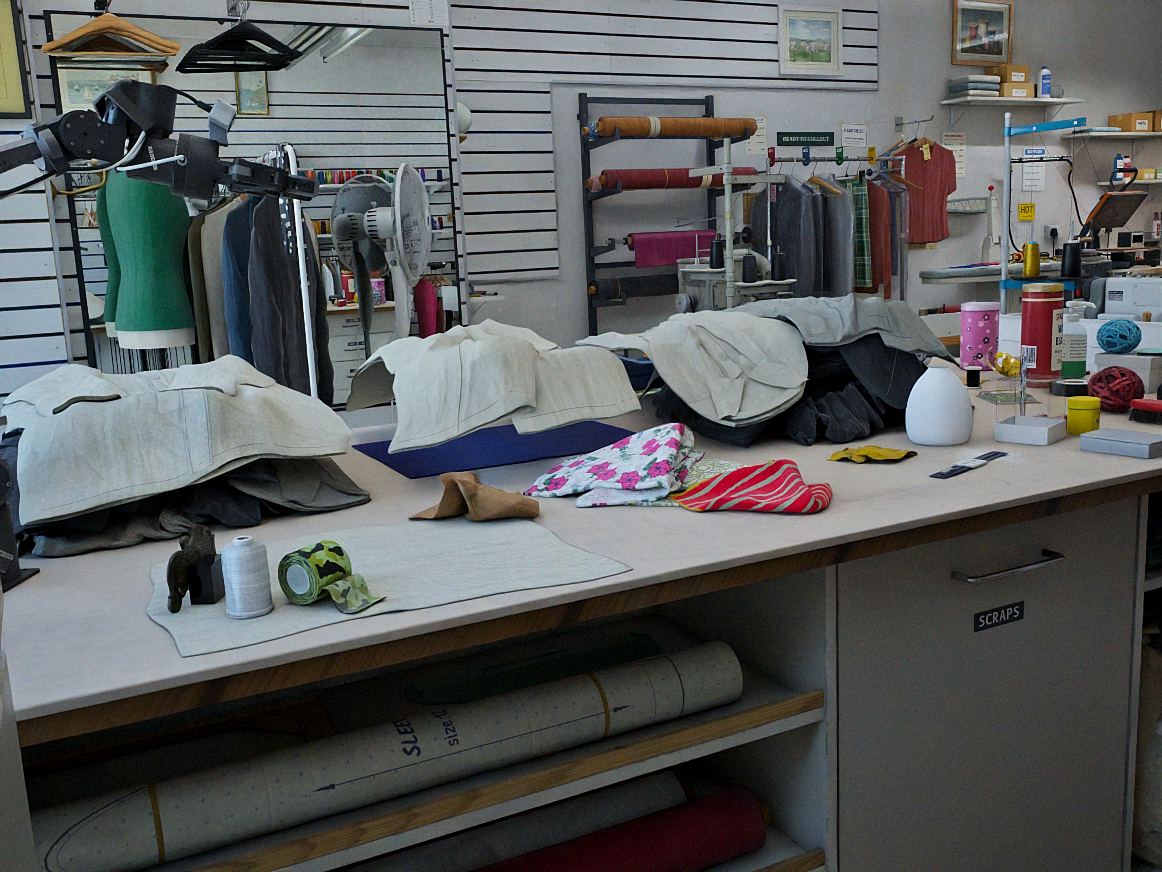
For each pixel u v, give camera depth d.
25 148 1.182
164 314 3.566
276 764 1.160
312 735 1.389
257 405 1.504
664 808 1.518
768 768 1.550
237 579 1.049
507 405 1.557
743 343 1.849
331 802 1.169
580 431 1.978
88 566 1.267
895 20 6.501
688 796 1.560
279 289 3.478
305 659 0.977
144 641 1.010
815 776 1.451
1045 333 2.221
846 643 1.415
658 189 5.913
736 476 1.432
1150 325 2.869
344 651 1.005
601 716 1.314
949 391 1.700
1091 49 7.297
